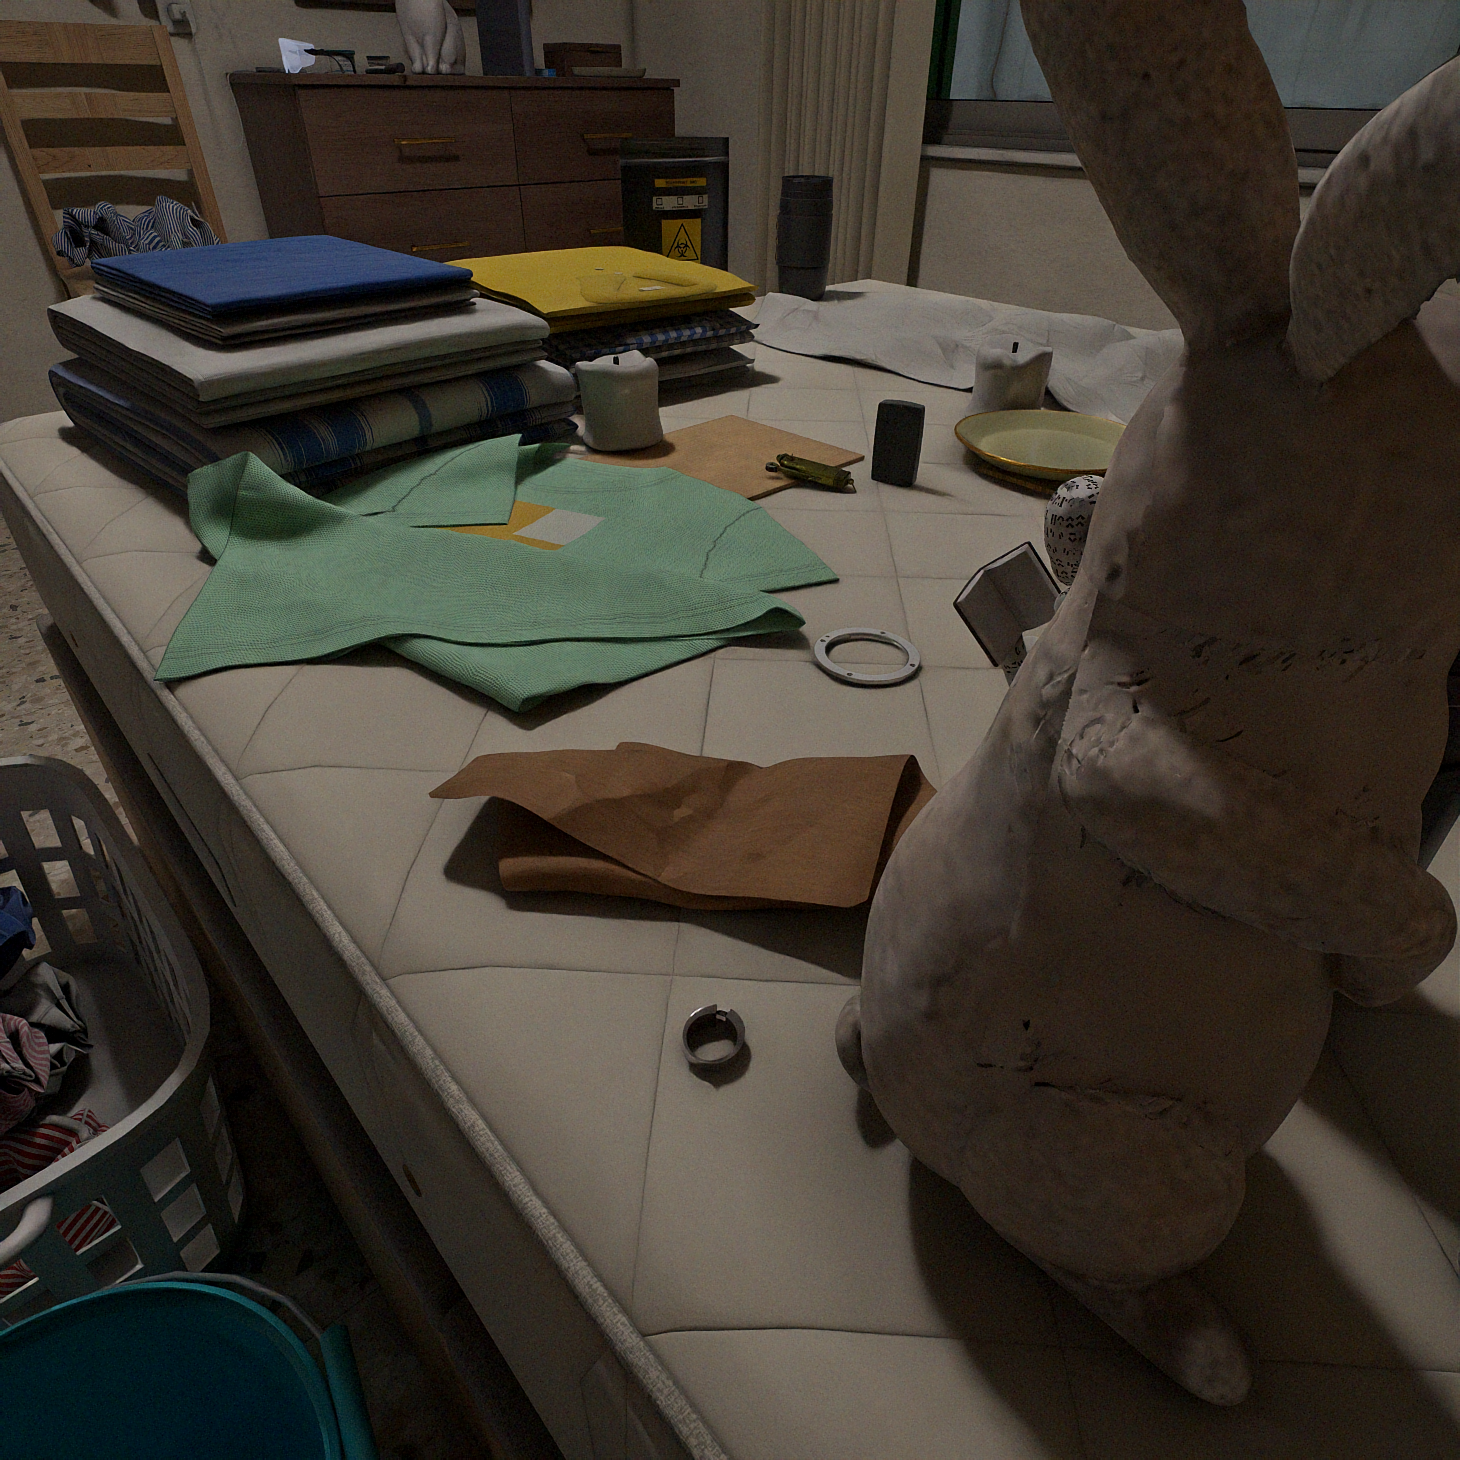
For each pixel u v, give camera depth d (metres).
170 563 0.637
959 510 0.731
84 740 1.438
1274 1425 0.232
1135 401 0.974
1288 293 0.151
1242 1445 0.229
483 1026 0.333
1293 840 0.164
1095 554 0.182
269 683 0.512
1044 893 0.202
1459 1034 0.329
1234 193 0.144
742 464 0.802
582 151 2.675
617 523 0.693
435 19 2.348
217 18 2.355
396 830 0.413
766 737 0.475
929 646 0.553
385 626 0.533
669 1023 0.330
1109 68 0.143
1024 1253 0.257
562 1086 0.311
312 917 0.387
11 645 1.674
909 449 0.755
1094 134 0.151
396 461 0.755
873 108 2.373
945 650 0.550
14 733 1.451
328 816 0.425
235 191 2.537
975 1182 0.232
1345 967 0.203
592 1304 0.264
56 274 2.361
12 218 2.260
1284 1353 0.246
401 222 2.433
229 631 0.553
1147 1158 0.205
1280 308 0.152
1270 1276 0.262
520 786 0.383
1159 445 0.164
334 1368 0.501
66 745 1.427
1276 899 0.166
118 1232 0.675
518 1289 0.300
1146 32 0.139
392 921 0.375
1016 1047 0.214
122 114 2.250
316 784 0.442
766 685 0.516
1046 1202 0.218
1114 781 0.174
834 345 1.120
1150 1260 0.217
